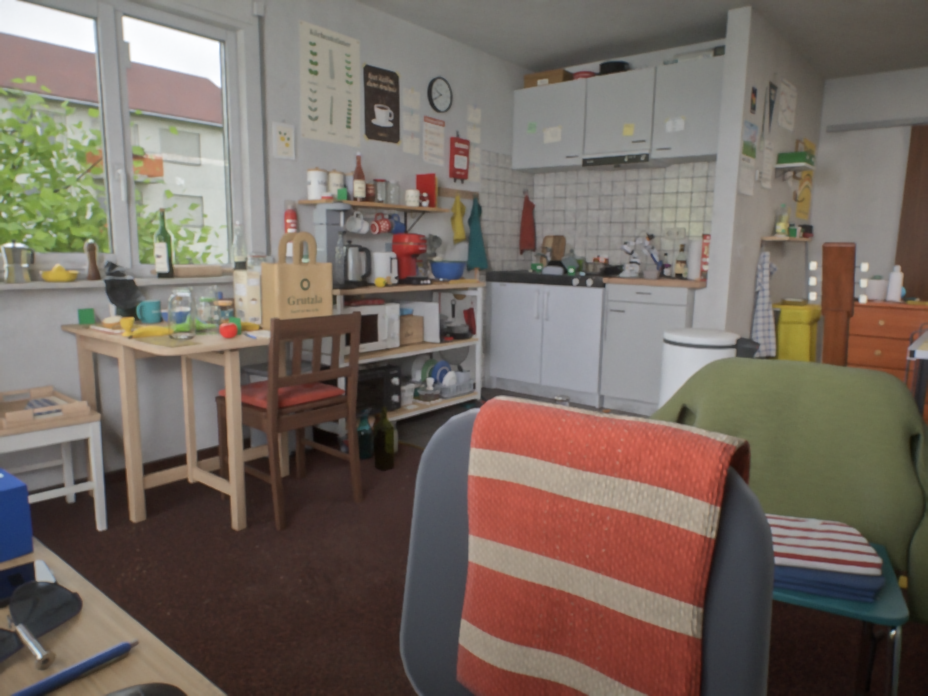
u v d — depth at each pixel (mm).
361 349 3464
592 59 4723
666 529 540
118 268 2745
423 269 4057
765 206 4300
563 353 4541
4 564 697
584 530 580
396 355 3615
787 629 1878
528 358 4735
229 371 2363
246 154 3269
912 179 4870
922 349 2501
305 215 3568
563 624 596
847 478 1461
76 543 2343
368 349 3503
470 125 4557
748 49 3677
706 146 4049
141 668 531
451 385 4031
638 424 566
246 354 3383
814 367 1493
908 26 3933
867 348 3790
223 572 2153
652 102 4232
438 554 682
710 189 4373
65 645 559
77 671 515
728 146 3800
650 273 4122
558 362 4576
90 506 2670
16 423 2212
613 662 571
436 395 4064
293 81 3411
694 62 4036
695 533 527
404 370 4325
